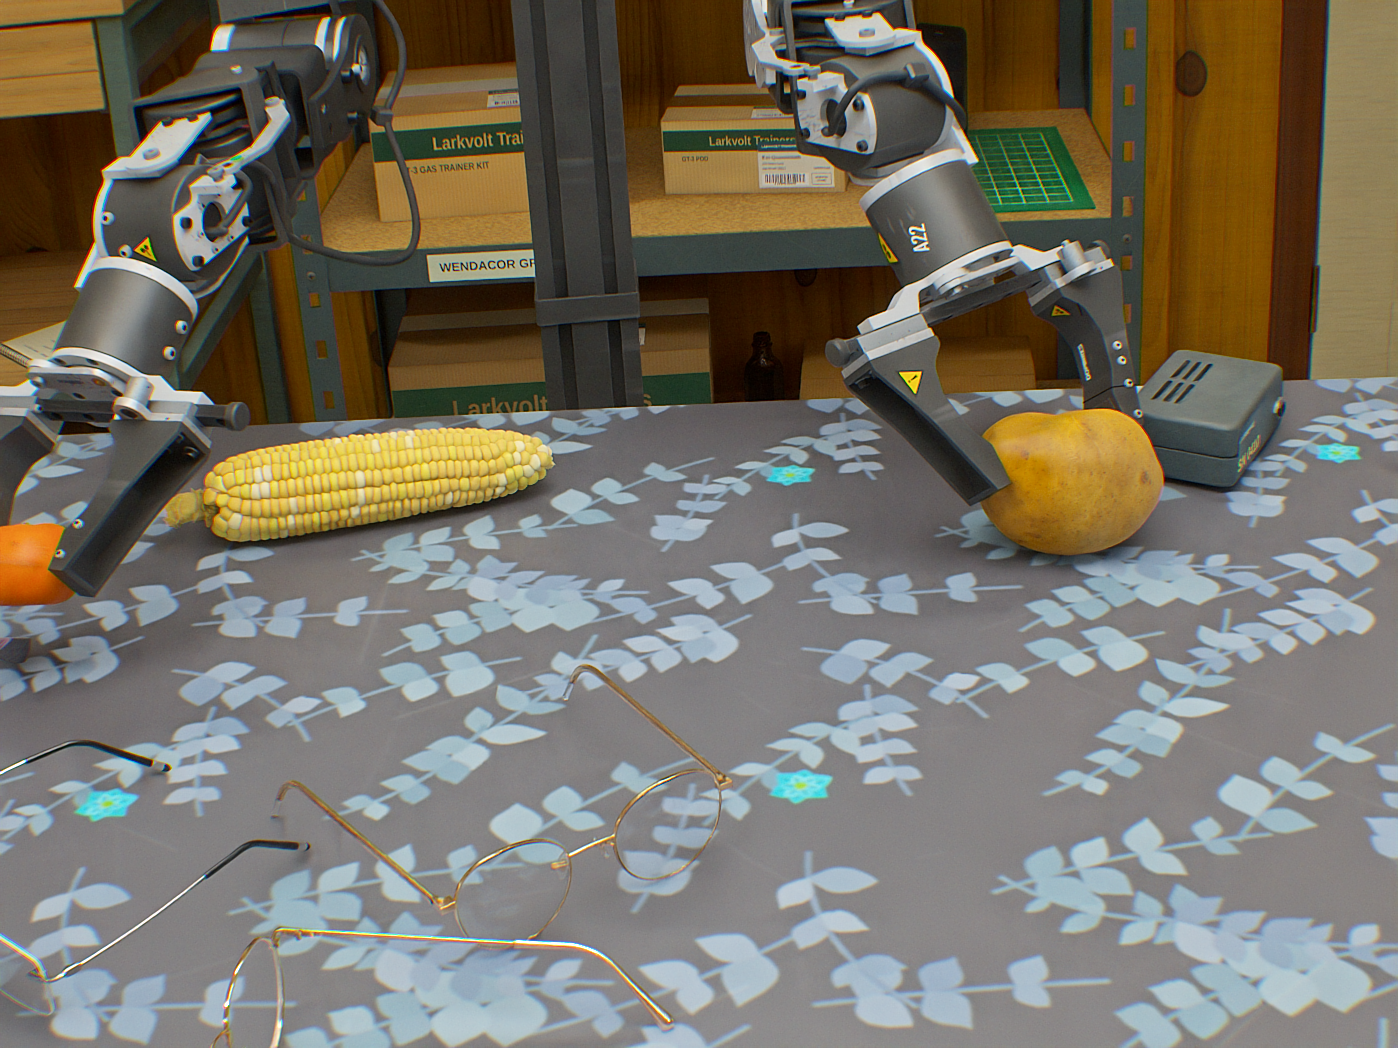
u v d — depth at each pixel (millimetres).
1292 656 926
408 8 2566
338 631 1000
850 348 981
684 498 1104
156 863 837
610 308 1300
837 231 2221
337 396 2321
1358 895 770
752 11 1204
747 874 810
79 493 1156
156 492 950
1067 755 869
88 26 2075
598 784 872
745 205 2300
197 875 828
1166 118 2597
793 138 2300
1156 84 2578
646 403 2392
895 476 1113
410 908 802
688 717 914
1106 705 901
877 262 2235
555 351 1312
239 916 803
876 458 1133
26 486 1169
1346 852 795
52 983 769
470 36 2580
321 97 1124
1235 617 960
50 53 2088
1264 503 1059
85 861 840
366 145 2607
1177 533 1036
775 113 2308
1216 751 863
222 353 2783
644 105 2613
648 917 789
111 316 968
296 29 1183
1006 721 895
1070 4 2514
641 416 1201
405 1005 750
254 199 1080
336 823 856
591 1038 729
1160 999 727
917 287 1008
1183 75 2573
